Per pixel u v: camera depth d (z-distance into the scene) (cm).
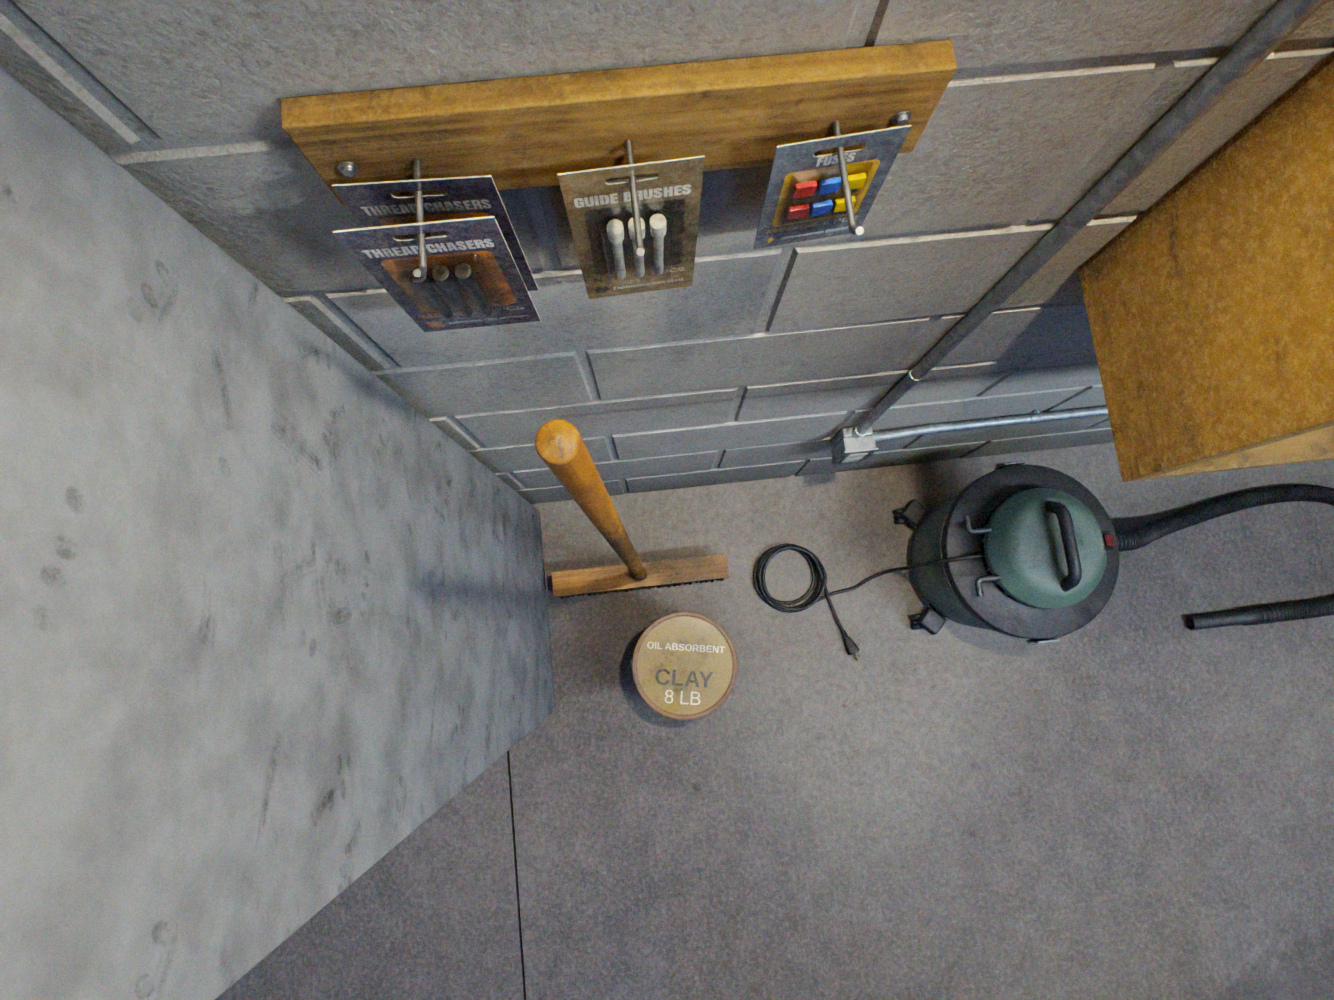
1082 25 42.8
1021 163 56.5
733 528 184.4
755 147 47.4
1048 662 180.1
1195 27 44.0
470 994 166.3
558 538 183.4
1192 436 63.0
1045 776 175.7
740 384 104.5
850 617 181.2
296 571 57.5
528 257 62.3
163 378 44.0
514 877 170.4
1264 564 184.7
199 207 50.5
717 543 183.7
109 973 35.3
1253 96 51.3
